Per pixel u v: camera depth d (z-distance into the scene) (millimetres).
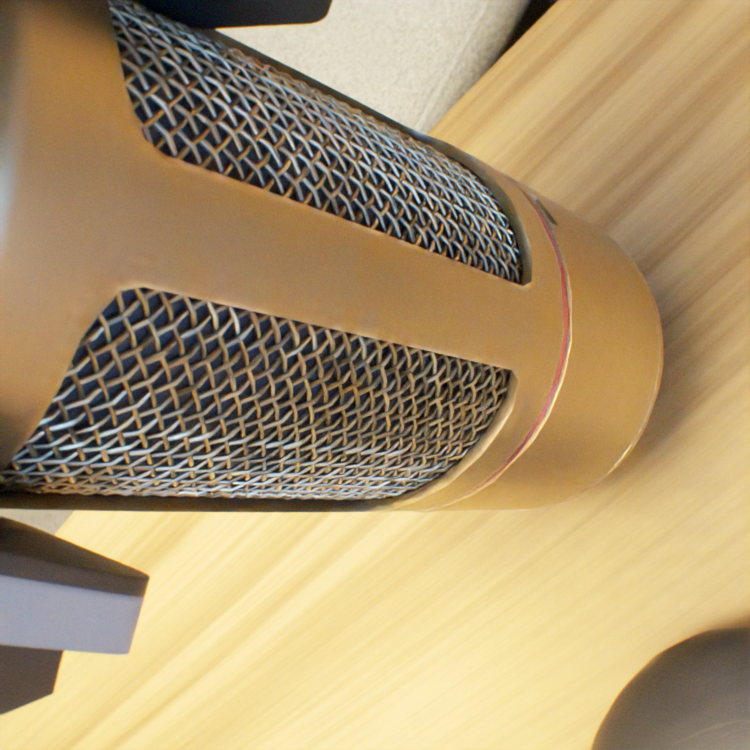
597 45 219
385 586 239
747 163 196
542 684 212
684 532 197
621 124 214
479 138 235
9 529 83
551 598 213
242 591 265
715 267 199
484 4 583
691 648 171
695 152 203
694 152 203
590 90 219
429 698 228
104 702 295
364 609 242
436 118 600
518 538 220
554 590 213
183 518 281
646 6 212
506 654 218
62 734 306
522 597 217
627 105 213
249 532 266
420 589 233
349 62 629
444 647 228
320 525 252
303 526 255
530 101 228
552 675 211
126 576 78
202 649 272
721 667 164
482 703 220
